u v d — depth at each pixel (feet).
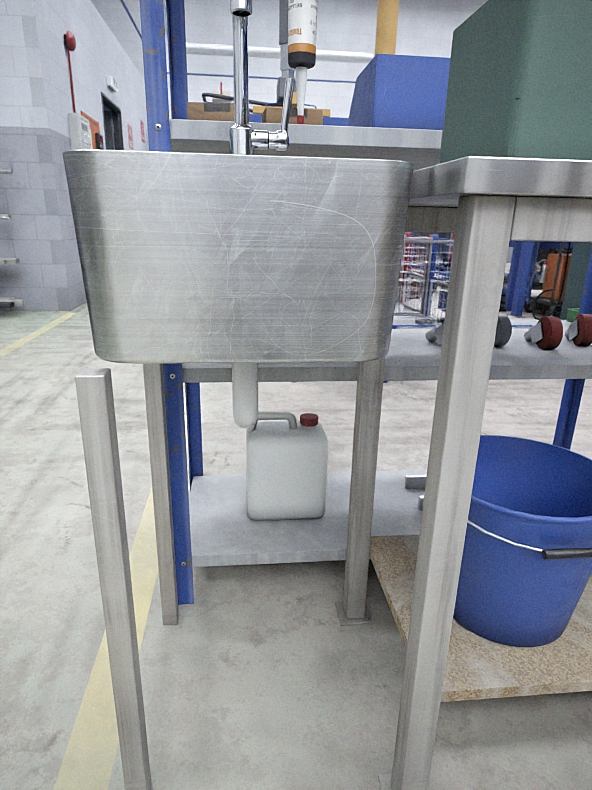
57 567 4.081
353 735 2.800
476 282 1.638
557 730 2.853
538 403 8.080
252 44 39.644
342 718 2.894
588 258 13.482
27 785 2.520
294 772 2.606
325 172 1.580
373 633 3.497
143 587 3.882
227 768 2.618
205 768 2.616
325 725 2.852
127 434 6.596
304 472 3.933
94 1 37.774
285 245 1.647
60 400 7.751
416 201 2.148
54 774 2.572
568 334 4.203
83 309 15.272
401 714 2.354
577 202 1.588
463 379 1.742
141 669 3.179
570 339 4.094
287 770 2.615
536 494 3.095
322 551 3.720
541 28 1.569
